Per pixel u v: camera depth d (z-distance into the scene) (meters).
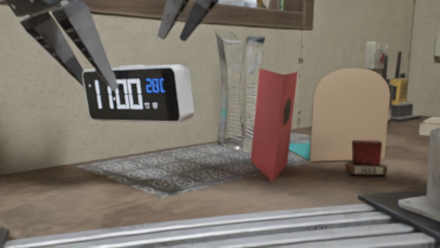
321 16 1.322
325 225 0.428
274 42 1.201
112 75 0.612
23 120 0.793
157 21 0.950
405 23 1.644
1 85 0.765
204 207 0.589
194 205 0.597
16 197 0.639
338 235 0.397
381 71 1.579
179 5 0.542
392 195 0.494
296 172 0.775
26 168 0.806
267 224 0.418
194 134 1.051
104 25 0.872
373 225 0.422
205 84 1.056
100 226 0.525
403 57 1.665
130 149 0.940
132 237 0.388
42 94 0.809
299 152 0.914
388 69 1.608
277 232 0.414
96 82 0.647
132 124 0.936
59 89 0.828
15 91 0.780
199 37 1.029
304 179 0.730
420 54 1.668
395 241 0.387
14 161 0.792
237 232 0.403
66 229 0.518
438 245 0.396
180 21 0.989
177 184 0.693
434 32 1.629
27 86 0.792
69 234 0.397
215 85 1.078
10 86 0.774
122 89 0.623
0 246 0.363
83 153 0.872
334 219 0.434
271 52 1.197
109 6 0.871
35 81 0.799
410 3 1.648
